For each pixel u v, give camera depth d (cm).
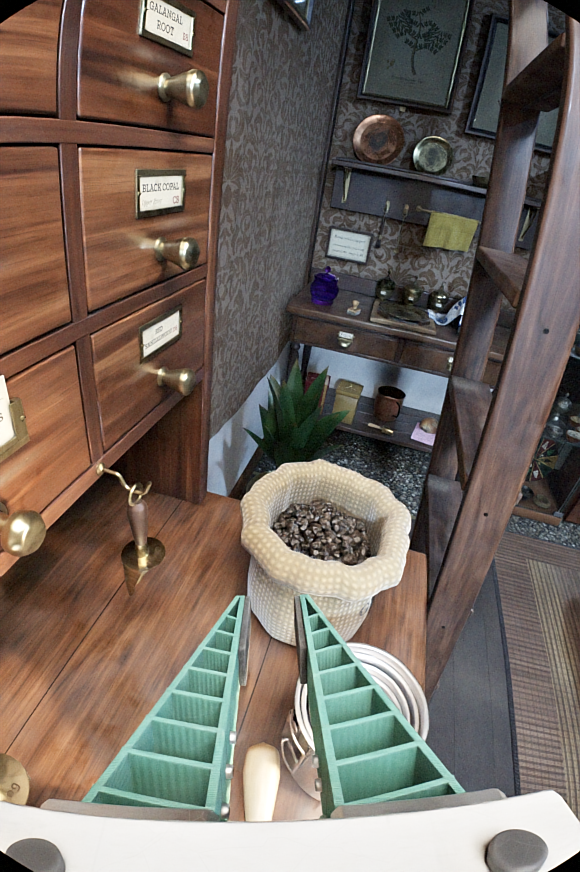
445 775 6.7
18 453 23.9
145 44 23.4
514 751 116.6
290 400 146.4
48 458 26.7
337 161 169.5
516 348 43.4
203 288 42.9
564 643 150.5
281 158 129.7
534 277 39.6
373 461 233.9
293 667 43.1
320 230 202.2
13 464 23.7
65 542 51.7
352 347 183.0
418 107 163.5
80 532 53.4
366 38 154.4
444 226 179.0
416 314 185.8
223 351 125.0
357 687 10.3
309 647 11.3
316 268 208.9
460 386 80.6
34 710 35.4
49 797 29.9
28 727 34.1
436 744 117.5
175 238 34.8
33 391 23.9
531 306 41.0
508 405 46.7
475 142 167.2
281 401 144.7
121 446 35.4
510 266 56.6
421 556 58.3
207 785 7.1
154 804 6.2
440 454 94.7
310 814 32.2
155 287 34.0
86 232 24.5
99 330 28.7
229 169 96.4
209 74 31.7
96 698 37.4
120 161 25.3
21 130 17.7
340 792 6.5
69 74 19.1
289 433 140.6
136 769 7.3
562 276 38.8
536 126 60.4
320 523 43.3
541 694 132.8
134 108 24.8
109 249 27.0
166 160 30.1
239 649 11.5
